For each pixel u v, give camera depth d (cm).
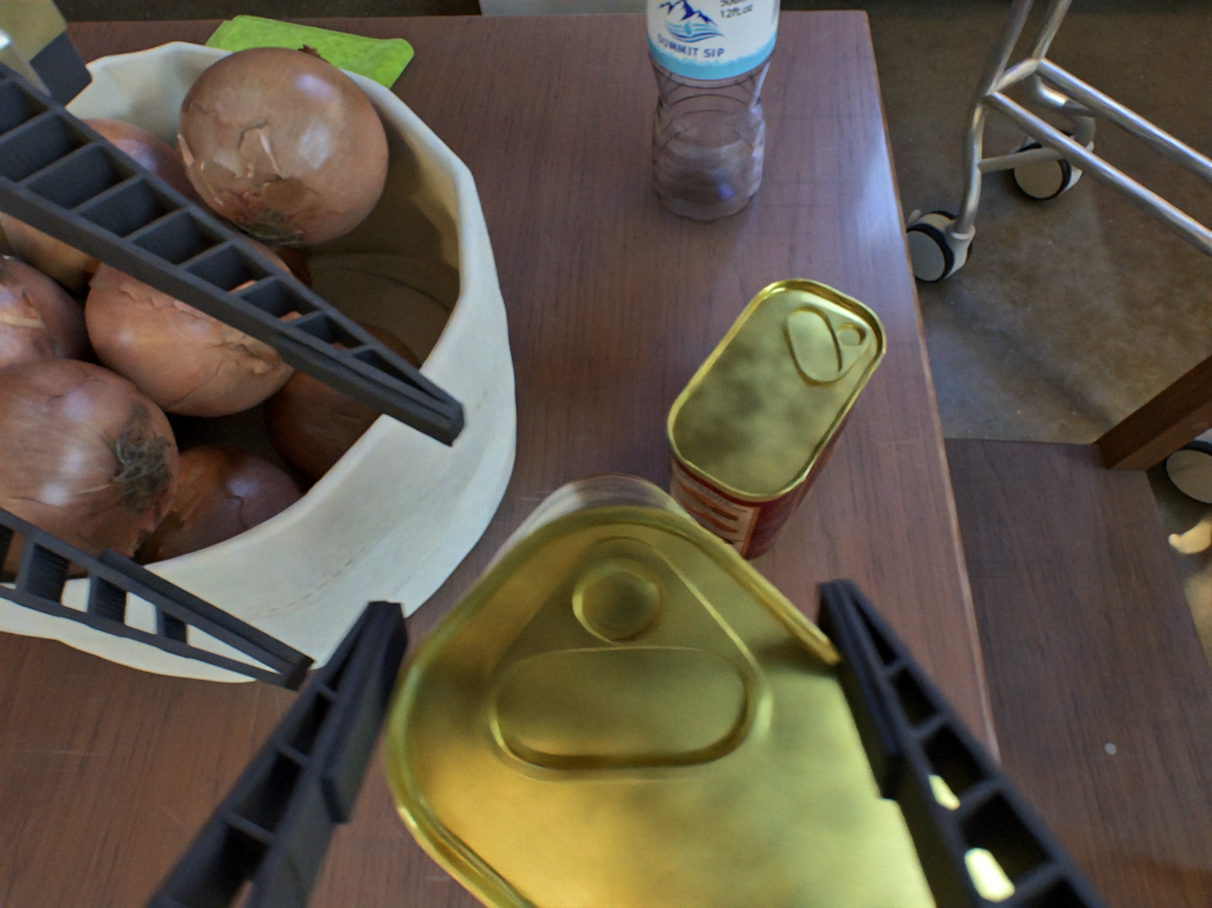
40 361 26.5
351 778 9.3
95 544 26.2
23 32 15.0
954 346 130.0
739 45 34.9
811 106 49.8
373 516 26.3
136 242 12.7
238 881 8.6
